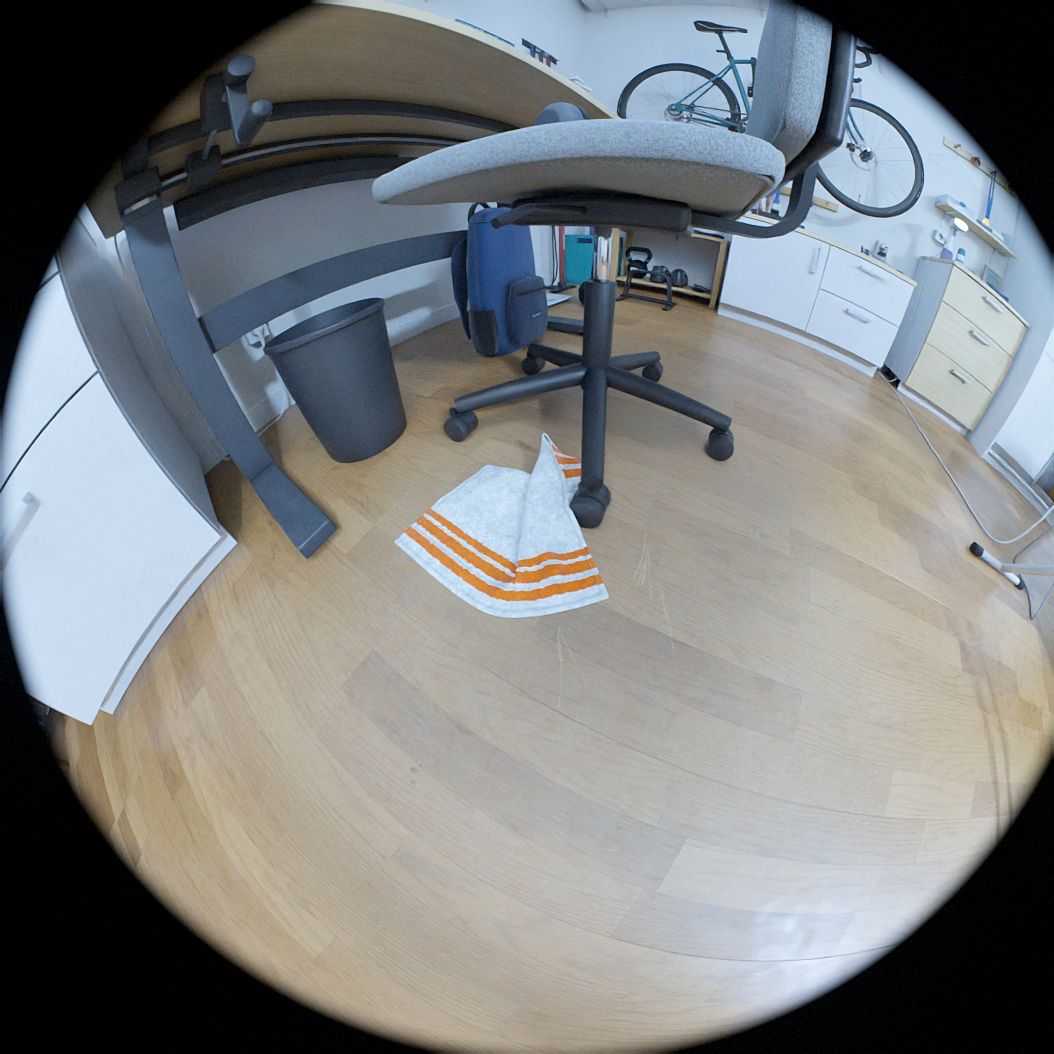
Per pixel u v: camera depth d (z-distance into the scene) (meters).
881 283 0.709
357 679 0.287
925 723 0.174
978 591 0.272
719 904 0.116
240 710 0.228
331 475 0.521
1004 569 0.254
